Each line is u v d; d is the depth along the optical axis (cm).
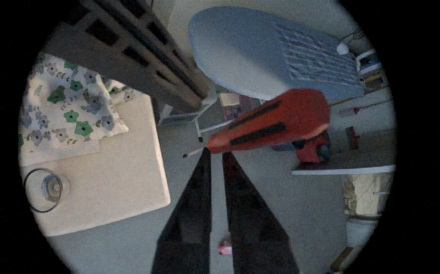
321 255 173.2
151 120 37.7
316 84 64.0
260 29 55.3
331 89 69.2
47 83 28.3
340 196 205.4
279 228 5.9
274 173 161.1
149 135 36.8
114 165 32.8
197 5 57.5
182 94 6.3
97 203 30.3
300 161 180.1
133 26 5.1
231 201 7.4
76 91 30.4
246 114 7.2
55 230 26.0
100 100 31.2
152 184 35.2
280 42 58.0
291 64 58.1
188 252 5.3
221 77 44.2
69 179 28.9
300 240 161.9
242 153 149.4
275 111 5.4
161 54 5.8
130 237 101.9
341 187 209.5
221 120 146.2
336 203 199.0
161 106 95.4
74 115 28.9
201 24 44.8
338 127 200.9
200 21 44.8
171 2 53.5
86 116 29.9
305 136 5.3
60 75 29.1
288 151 174.5
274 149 162.8
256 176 151.4
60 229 26.5
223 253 117.3
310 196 178.4
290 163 172.8
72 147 29.8
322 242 176.7
